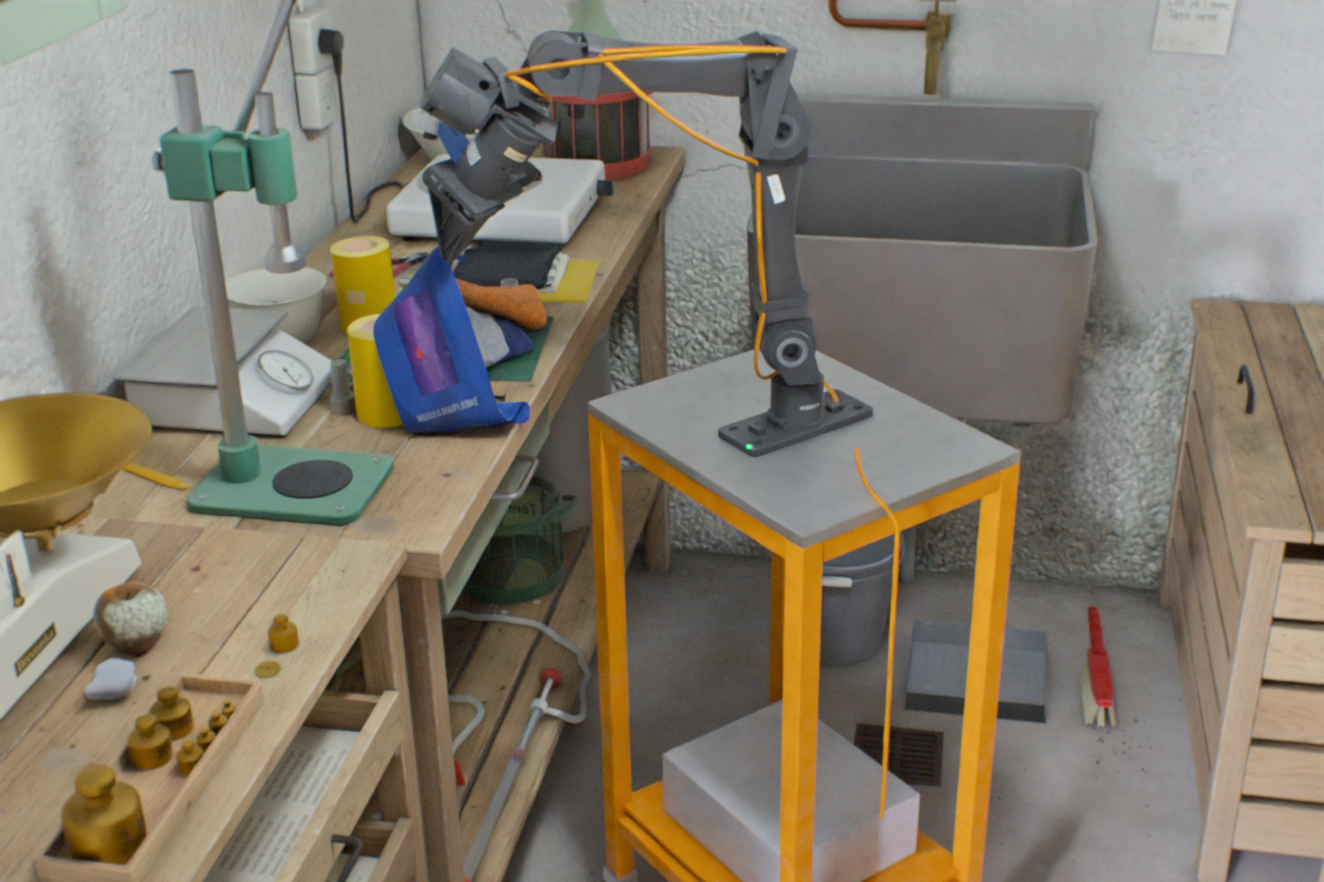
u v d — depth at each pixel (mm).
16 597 1454
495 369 2139
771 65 1767
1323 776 2381
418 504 1825
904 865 2230
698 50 1653
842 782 2230
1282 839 2442
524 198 2551
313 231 2604
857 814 2171
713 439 1982
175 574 1664
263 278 2280
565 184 2608
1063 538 3230
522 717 2525
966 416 2655
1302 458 2391
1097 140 2872
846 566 3148
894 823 2196
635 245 2617
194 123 1678
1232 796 2421
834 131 2916
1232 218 2884
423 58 3041
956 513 3251
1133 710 2892
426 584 1801
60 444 1619
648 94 2773
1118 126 2853
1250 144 2822
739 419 2029
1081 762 2767
